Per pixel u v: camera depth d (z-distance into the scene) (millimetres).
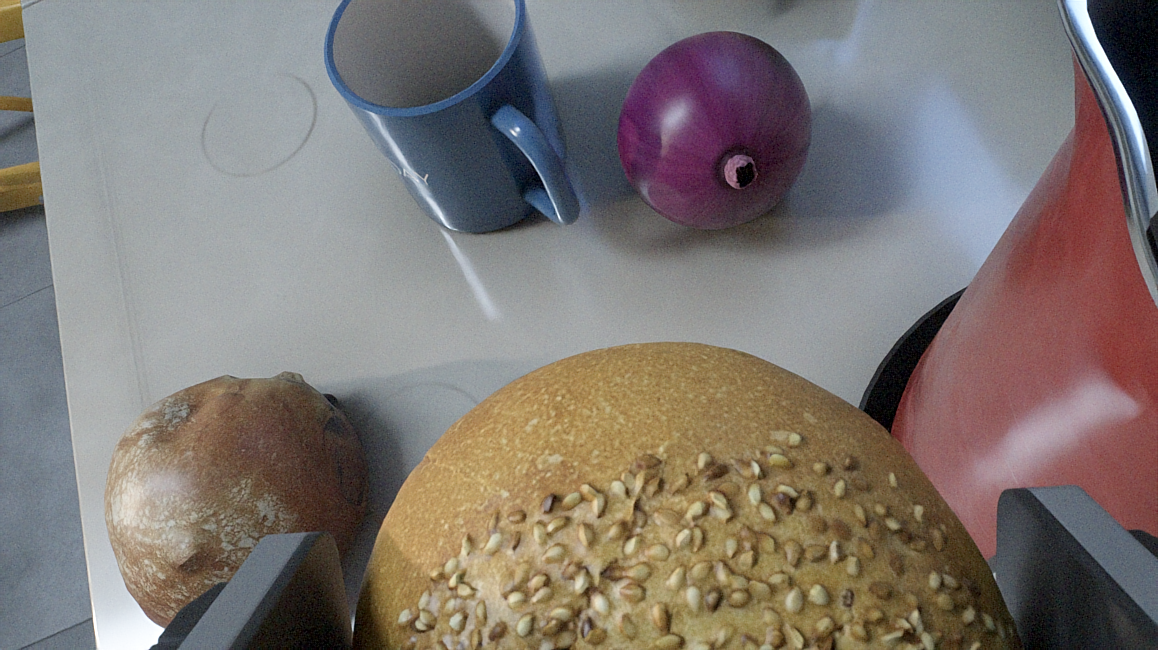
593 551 86
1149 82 192
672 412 93
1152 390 148
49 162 495
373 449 389
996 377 204
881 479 91
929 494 94
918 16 420
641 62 441
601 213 412
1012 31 406
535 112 373
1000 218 373
